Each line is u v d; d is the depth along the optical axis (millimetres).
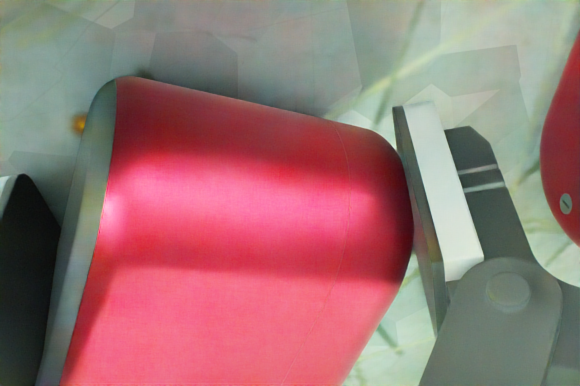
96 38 118
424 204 98
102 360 108
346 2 122
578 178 128
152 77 124
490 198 102
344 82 132
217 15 119
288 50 125
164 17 118
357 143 114
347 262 106
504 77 137
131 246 96
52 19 114
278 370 117
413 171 103
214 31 121
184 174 98
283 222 102
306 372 119
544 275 84
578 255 174
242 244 101
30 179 127
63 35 116
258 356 114
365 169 110
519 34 132
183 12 118
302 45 125
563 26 132
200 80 126
